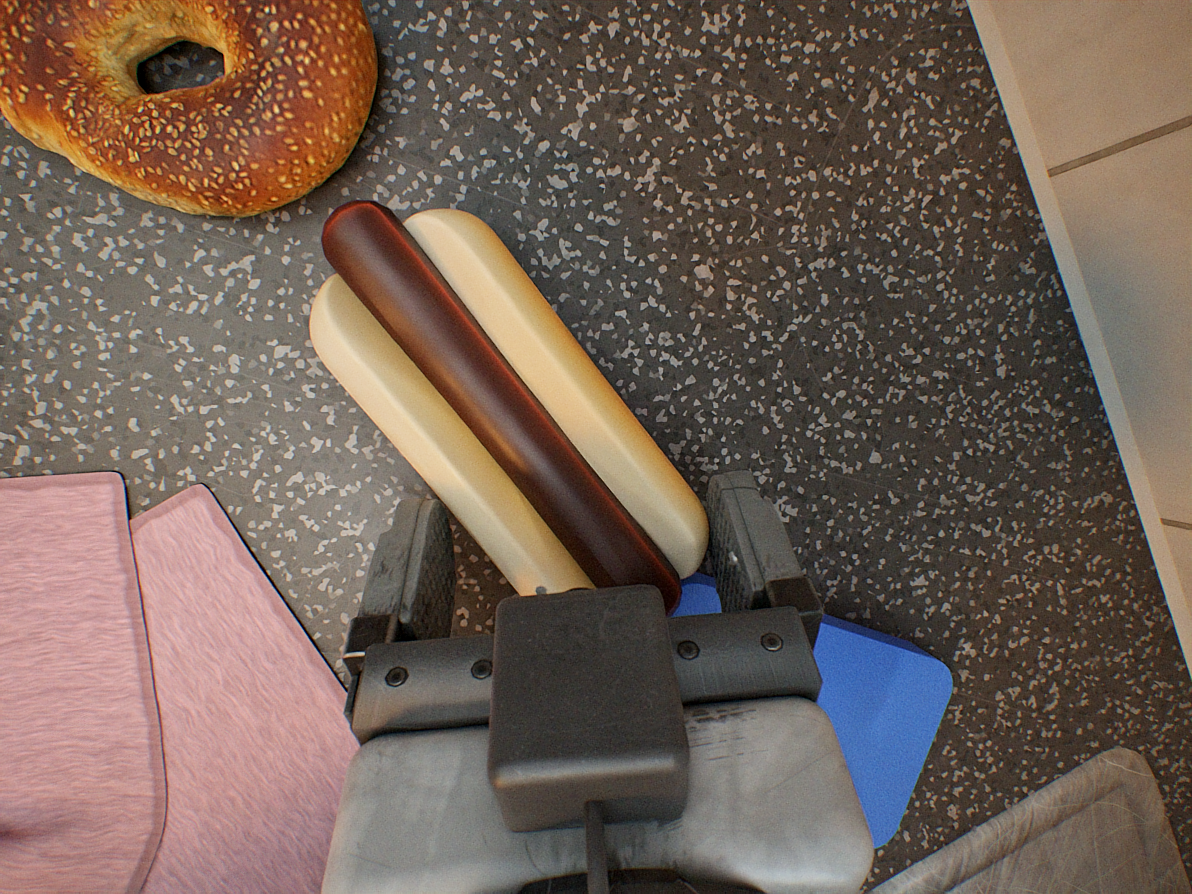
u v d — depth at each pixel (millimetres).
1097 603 278
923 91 244
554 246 228
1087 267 252
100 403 211
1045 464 267
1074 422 267
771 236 240
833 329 247
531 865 109
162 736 222
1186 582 274
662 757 101
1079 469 270
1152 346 241
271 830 231
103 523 213
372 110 215
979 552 266
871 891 274
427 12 215
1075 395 266
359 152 216
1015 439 264
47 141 191
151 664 219
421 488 229
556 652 116
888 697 244
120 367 211
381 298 179
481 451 199
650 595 124
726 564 189
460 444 194
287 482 222
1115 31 204
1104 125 221
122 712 218
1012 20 234
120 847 220
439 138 219
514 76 221
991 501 265
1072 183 242
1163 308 231
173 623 219
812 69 236
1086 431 269
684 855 109
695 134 232
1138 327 243
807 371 247
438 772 121
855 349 249
